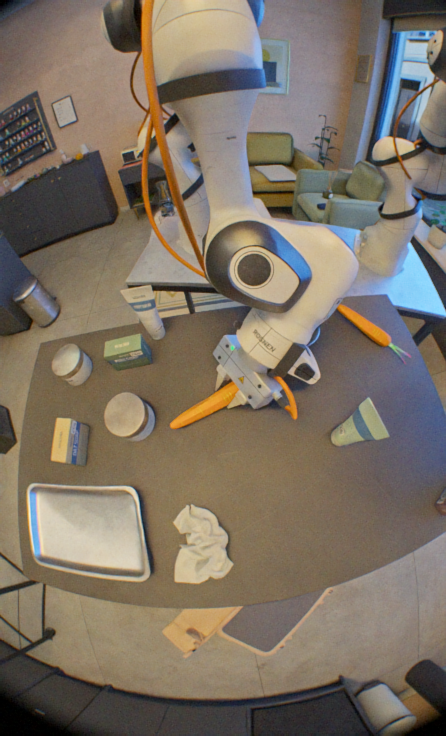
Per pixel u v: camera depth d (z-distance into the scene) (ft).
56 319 5.127
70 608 1.918
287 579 0.809
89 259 6.353
